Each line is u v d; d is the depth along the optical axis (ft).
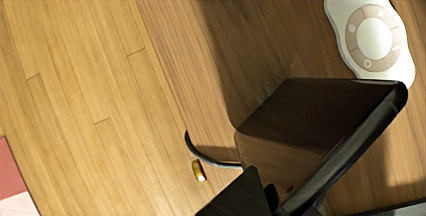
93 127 2.590
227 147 0.802
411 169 0.773
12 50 2.586
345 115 0.315
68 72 2.565
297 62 0.772
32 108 2.618
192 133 0.804
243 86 0.786
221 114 0.796
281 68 0.776
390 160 0.775
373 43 0.727
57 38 2.546
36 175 2.674
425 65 0.745
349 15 0.723
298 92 0.560
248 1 0.767
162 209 2.613
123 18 2.495
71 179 2.649
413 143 0.766
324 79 0.495
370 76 0.733
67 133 2.612
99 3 2.497
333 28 0.752
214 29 0.779
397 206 0.768
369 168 0.781
